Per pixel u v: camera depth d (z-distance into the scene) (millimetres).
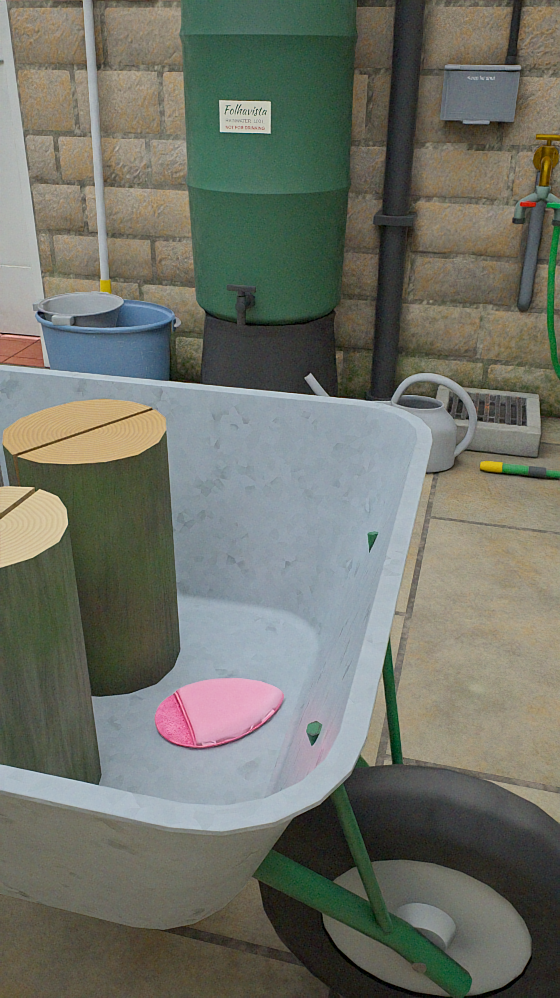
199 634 885
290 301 1917
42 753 627
